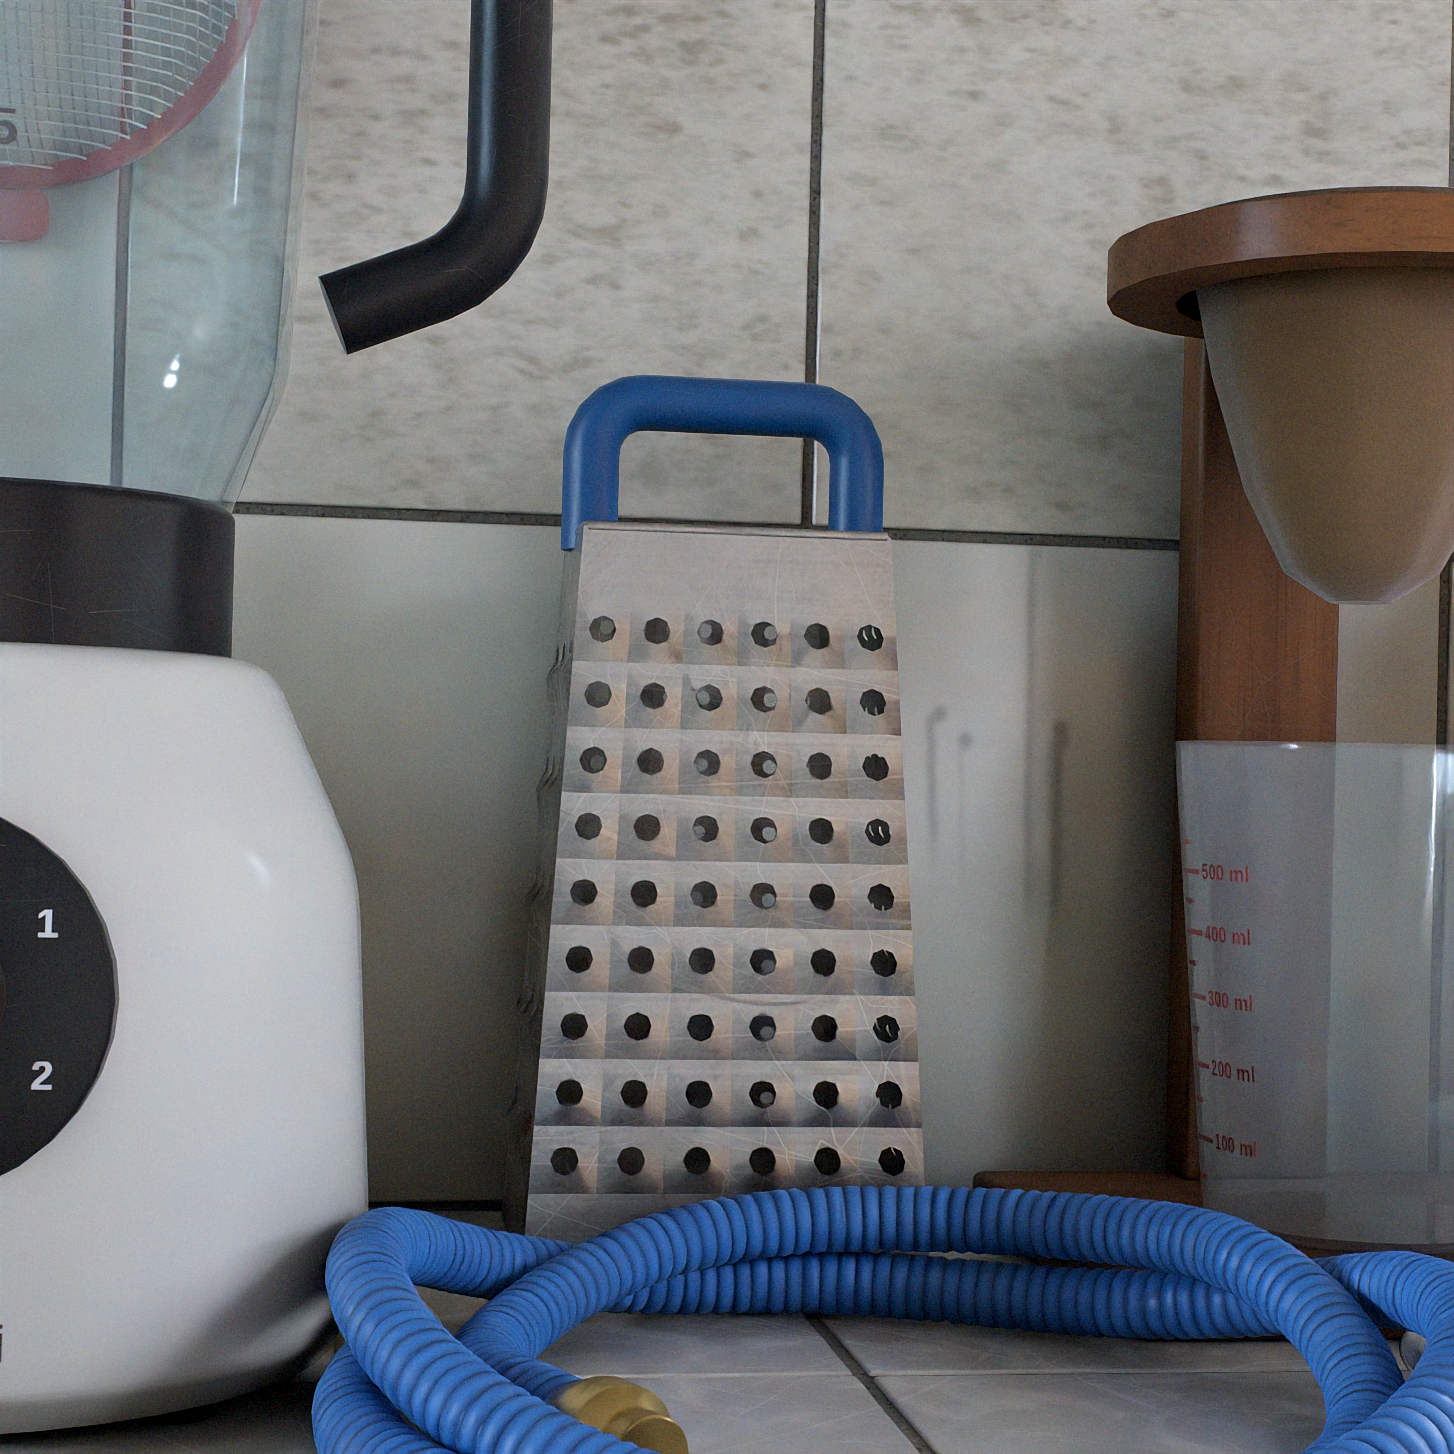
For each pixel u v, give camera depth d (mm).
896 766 650
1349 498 639
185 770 489
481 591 731
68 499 492
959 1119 751
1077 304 759
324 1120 509
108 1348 463
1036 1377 543
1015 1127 754
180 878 478
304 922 504
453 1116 729
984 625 754
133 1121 468
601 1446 408
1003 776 754
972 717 753
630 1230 571
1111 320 760
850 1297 591
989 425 754
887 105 751
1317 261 613
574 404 736
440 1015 728
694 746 642
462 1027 729
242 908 488
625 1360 549
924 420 751
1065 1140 756
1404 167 775
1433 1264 487
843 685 649
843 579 651
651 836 704
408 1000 727
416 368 729
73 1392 460
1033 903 755
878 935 646
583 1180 629
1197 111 765
